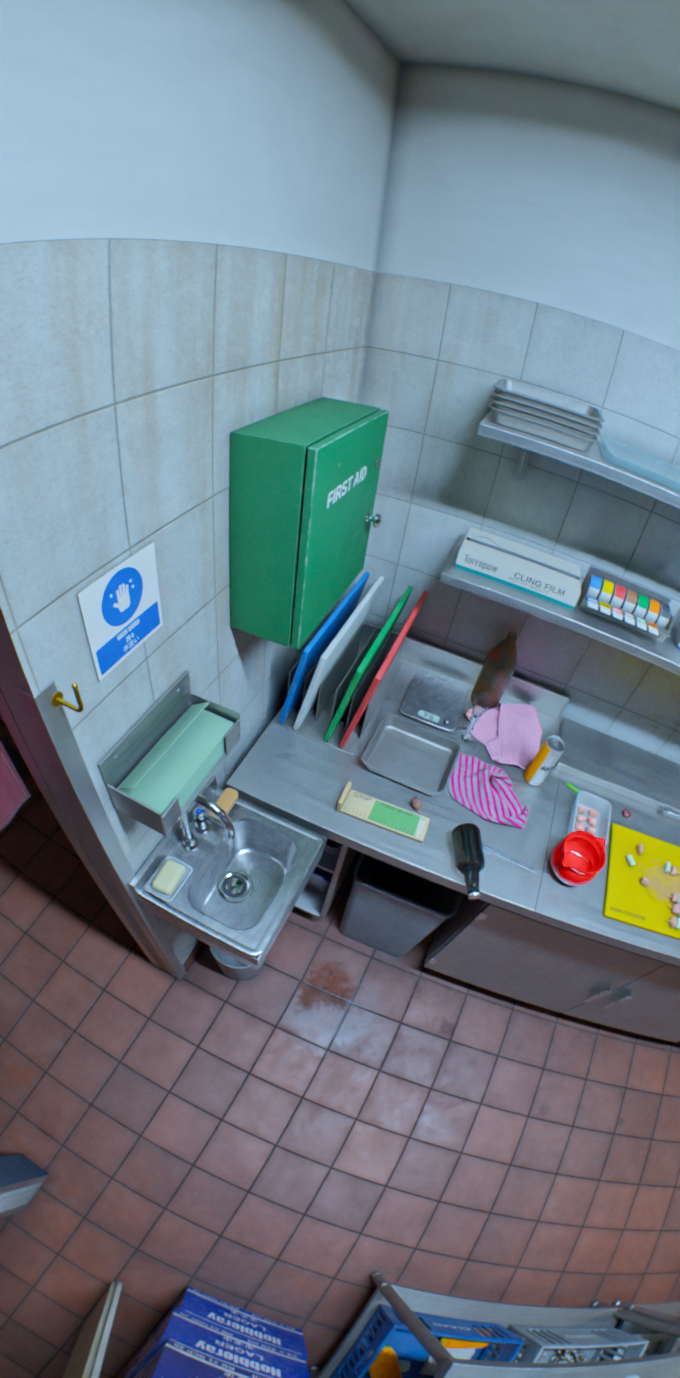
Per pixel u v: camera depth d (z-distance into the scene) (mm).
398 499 1313
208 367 617
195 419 648
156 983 1607
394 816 1197
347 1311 747
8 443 400
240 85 329
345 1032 1534
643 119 406
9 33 107
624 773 1305
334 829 1174
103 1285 738
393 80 535
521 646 1425
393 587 1501
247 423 771
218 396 669
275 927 997
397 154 697
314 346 850
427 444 1177
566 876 1049
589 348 846
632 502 1020
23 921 1695
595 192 593
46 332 371
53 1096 1235
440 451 1174
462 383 1036
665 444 894
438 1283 817
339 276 802
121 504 591
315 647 1227
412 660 1616
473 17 279
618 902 1031
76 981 1564
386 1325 583
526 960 1297
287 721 1399
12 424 394
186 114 314
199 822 1166
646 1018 1270
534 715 1448
